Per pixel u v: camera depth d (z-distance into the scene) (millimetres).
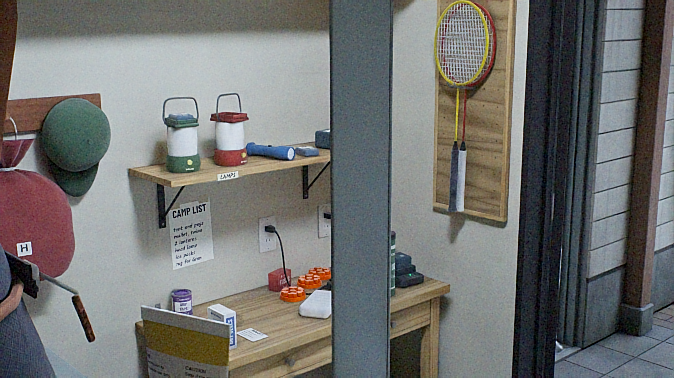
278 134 2662
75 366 2303
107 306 2341
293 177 2736
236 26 2483
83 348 2311
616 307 4428
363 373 359
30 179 2018
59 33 2116
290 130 2694
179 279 2493
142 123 2321
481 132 2566
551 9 2431
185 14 2358
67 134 2054
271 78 2606
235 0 2466
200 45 2409
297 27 2644
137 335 2424
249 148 2481
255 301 2574
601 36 3909
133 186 2334
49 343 2238
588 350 4235
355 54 325
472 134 2595
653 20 4090
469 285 2733
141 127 2321
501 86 2481
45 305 2212
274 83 2617
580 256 4184
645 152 4230
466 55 2538
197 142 2456
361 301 350
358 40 324
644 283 4368
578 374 3959
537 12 2385
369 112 335
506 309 2629
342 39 319
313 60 2712
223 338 353
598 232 4159
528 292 2598
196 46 2400
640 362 4089
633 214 4335
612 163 4142
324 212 2847
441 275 2823
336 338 344
